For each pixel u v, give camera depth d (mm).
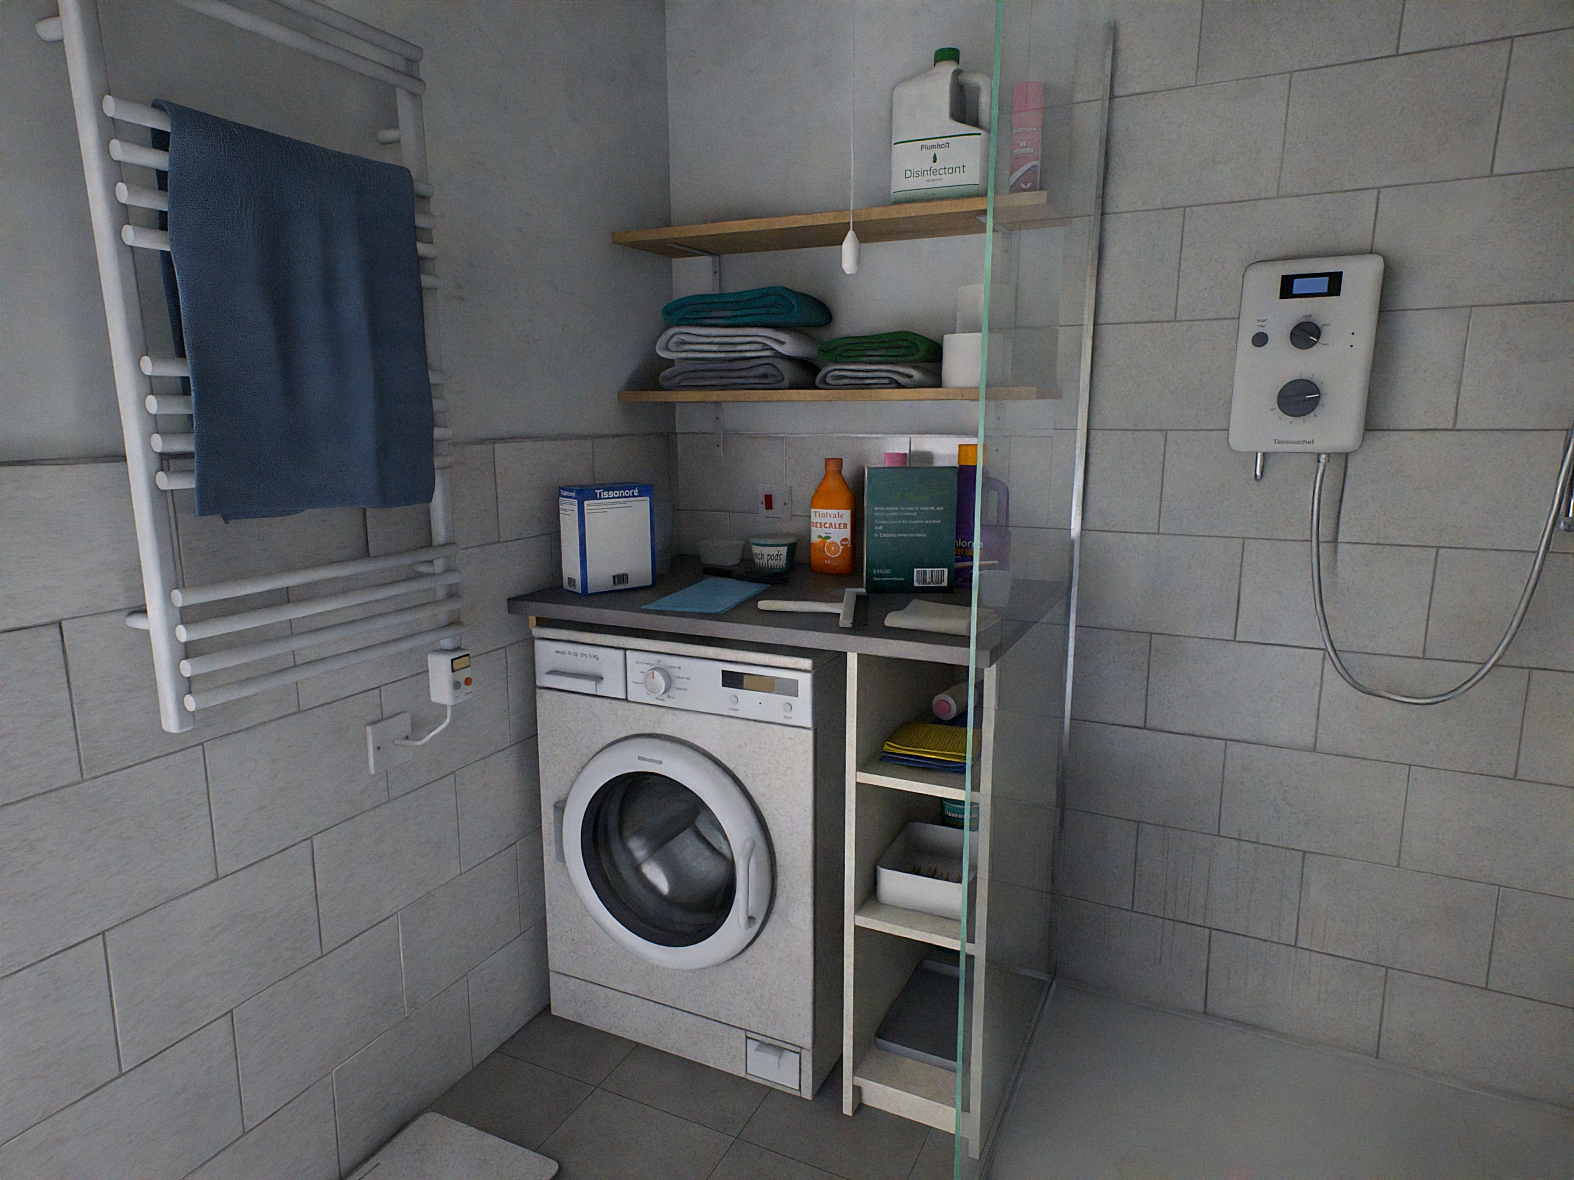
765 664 1695
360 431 1418
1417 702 1747
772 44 2145
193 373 1196
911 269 2095
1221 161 1805
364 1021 1677
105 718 1258
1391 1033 1937
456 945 1859
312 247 1331
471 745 1848
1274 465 1850
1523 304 1656
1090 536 2017
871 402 2185
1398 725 1837
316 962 1578
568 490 1902
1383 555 1800
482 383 1813
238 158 1233
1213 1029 2045
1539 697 1738
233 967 1449
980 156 1823
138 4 1244
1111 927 2143
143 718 1300
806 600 1869
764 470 2318
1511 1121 1805
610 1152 1719
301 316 1337
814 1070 1816
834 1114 1805
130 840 1300
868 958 1815
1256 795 1966
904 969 2029
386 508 1624
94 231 1153
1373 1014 1945
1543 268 1636
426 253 1531
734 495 2365
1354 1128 1779
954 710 1883
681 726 1798
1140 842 2083
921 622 1599
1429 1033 1908
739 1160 1699
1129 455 1958
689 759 1760
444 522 1636
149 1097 1357
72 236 1195
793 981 1786
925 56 2010
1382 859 1889
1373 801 1878
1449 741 1807
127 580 1268
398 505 1503
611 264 2133
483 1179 1633
